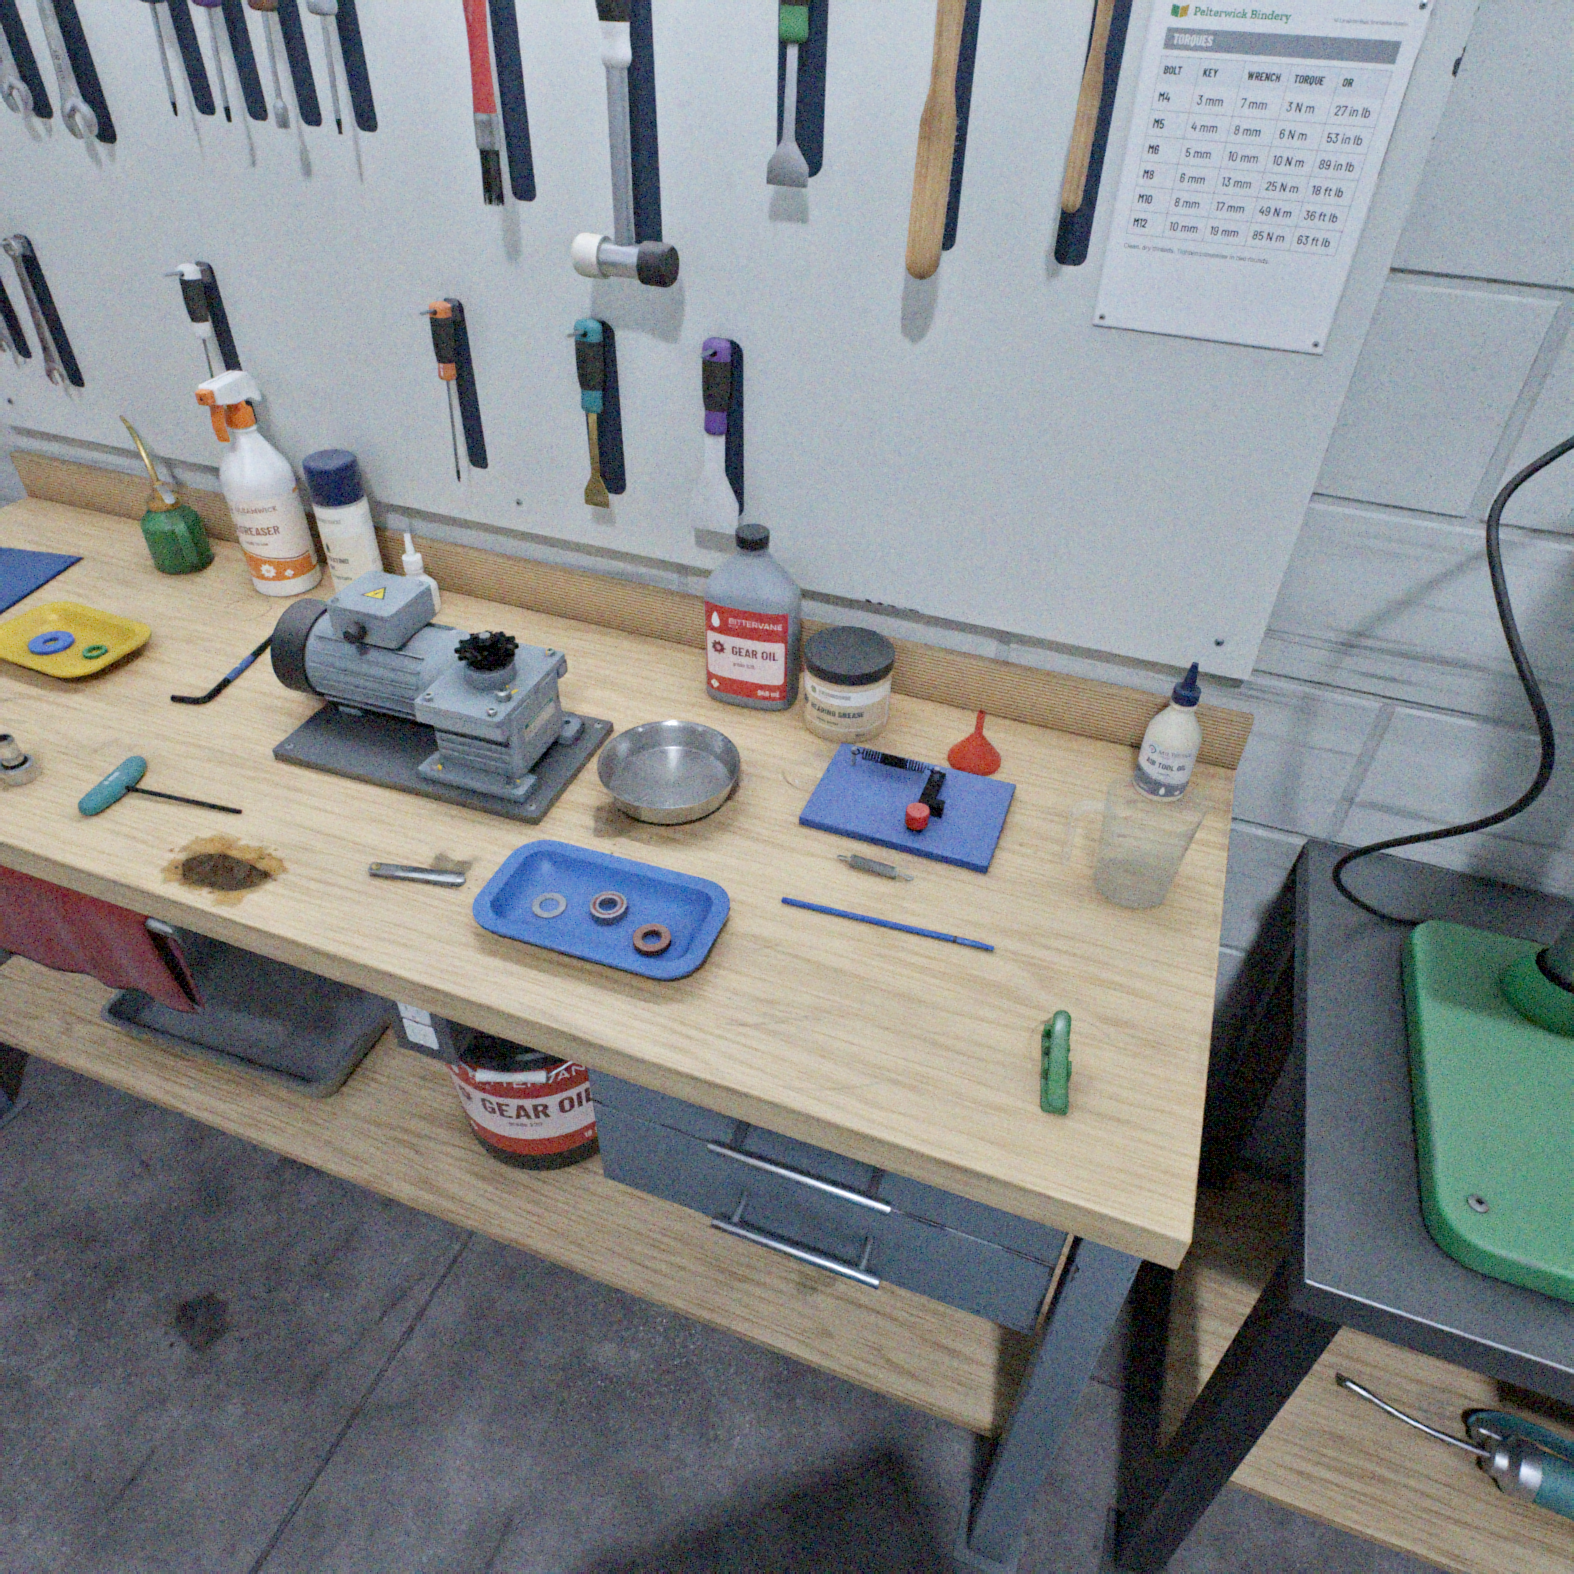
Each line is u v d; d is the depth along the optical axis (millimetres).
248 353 1370
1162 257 951
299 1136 1593
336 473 1336
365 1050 1696
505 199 1133
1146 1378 1569
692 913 1025
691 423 1210
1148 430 1043
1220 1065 1537
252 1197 1747
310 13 1090
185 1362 1550
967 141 954
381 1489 1434
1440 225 891
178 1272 1650
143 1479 1435
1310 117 858
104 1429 1480
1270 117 867
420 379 1302
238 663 1345
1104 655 1225
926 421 1114
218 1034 1726
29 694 1281
